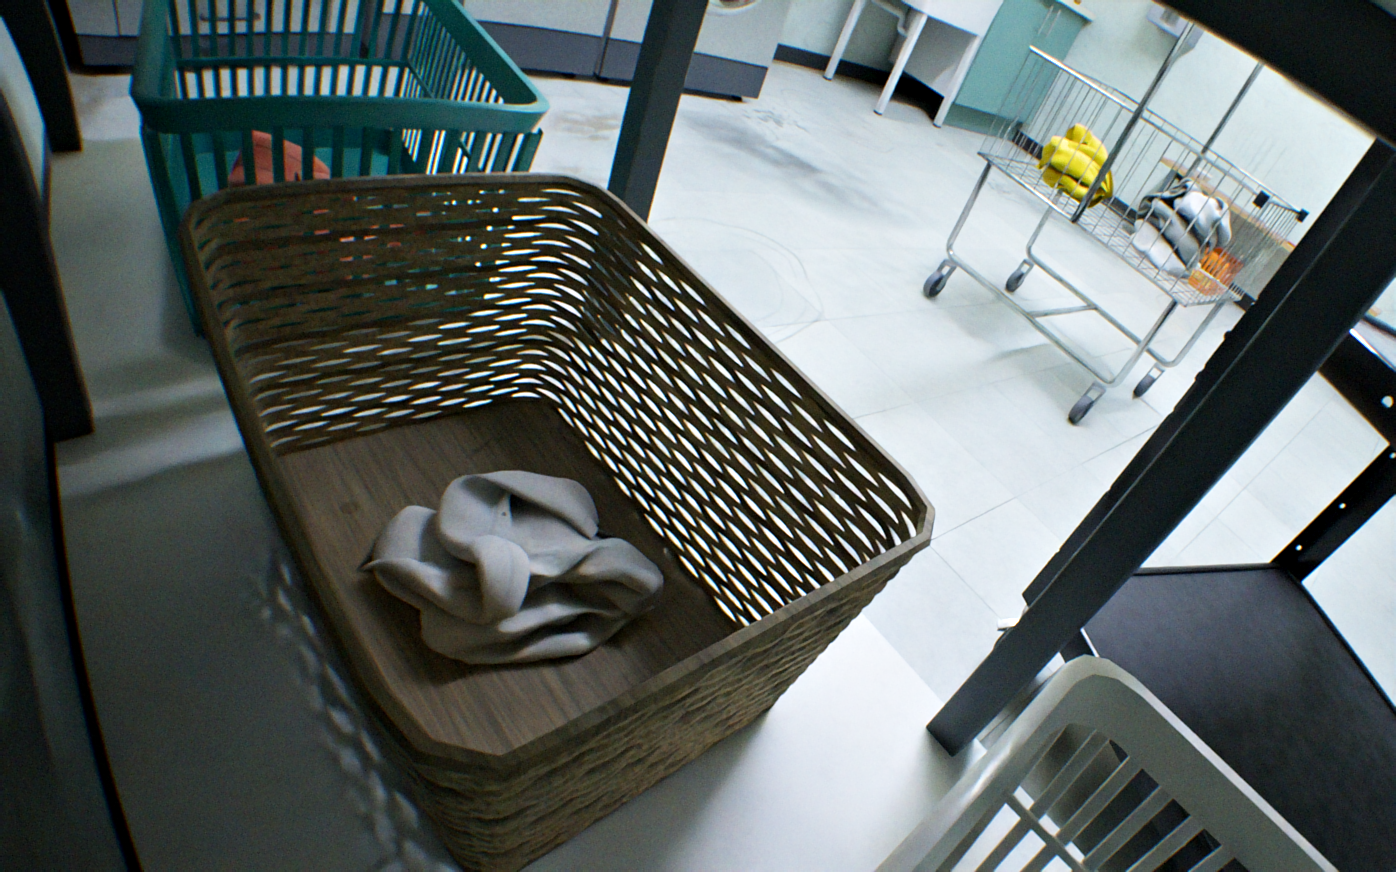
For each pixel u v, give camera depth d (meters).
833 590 0.410
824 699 0.657
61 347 0.419
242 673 0.440
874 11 3.609
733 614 0.662
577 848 0.476
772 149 2.374
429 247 0.573
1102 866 0.918
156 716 0.387
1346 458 2.767
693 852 0.510
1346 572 1.956
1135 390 2.136
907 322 1.828
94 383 0.510
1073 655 0.927
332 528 0.547
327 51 1.522
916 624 1.092
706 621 0.656
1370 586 1.968
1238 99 1.795
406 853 0.421
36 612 0.401
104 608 0.408
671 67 0.684
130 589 0.428
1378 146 0.596
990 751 0.350
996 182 3.411
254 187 0.431
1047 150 1.823
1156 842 0.984
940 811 0.314
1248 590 1.203
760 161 2.239
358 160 0.932
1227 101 3.619
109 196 0.660
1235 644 1.067
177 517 0.485
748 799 0.558
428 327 0.613
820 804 0.582
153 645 0.415
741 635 0.361
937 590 1.166
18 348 0.518
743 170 2.120
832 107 3.156
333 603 0.276
